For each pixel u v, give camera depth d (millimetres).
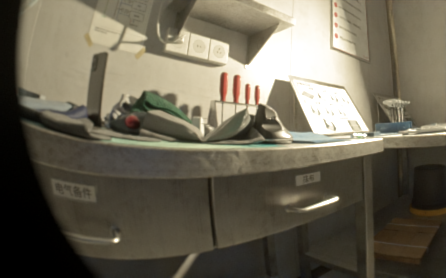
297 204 429
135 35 650
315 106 1141
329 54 1542
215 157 297
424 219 1263
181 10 784
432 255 817
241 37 1035
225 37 967
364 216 598
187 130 373
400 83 2251
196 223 267
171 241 226
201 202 284
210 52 856
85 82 479
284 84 1197
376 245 939
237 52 1005
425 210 1328
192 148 277
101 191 171
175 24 783
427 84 2098
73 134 151
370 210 615
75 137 149
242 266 760
